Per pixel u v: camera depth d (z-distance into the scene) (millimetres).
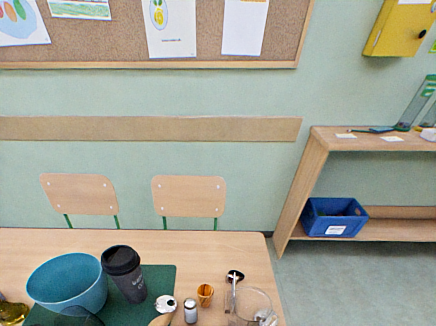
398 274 1608
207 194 861
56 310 436
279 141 1265
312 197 1534
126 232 754
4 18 910
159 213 927
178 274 629
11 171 1468
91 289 436
